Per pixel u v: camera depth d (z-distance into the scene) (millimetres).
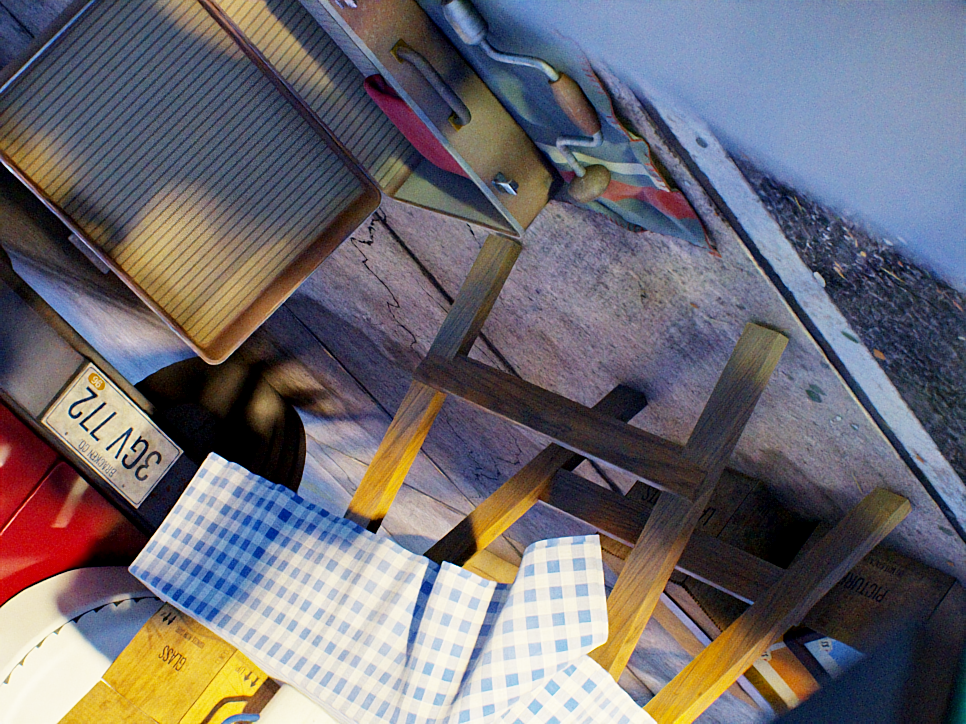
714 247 3073
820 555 3393
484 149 3158
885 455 3330
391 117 3340
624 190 3105
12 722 4625
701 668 3302
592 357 3915
